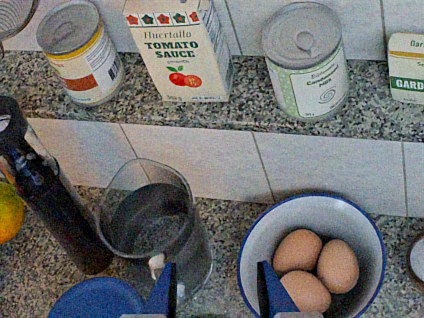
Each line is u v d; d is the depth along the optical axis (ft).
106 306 2.473
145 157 2.842
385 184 2.576
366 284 2.499
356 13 2.302
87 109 2.660
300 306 2.461
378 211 2.728
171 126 2.579
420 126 2.275
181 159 2.787
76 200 2.636
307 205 2.650
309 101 2.307
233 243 2.839
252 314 2.667
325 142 2.469
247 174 2.753
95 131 2.783
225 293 2.737
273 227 2.662
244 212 2.898
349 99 2.396
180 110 2.549
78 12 2.542
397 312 2.533
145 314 0.778
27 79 2.821
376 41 2.378
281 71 2.235
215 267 2.804
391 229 2.702
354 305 2.489
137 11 2.254
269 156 2.621
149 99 2.610
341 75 2.295
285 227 2.678
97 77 2.565
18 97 2.782
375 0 2.238
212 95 2.497
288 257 2.558
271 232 2.663
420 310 2.515
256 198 2.876
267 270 0.932
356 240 2.596
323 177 2.640
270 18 2.312
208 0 2.273
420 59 2.154
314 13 2.296
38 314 2.888
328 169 2.592
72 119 2.704
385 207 2.694
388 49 2.392
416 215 2.684
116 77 2.634
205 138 2.633
